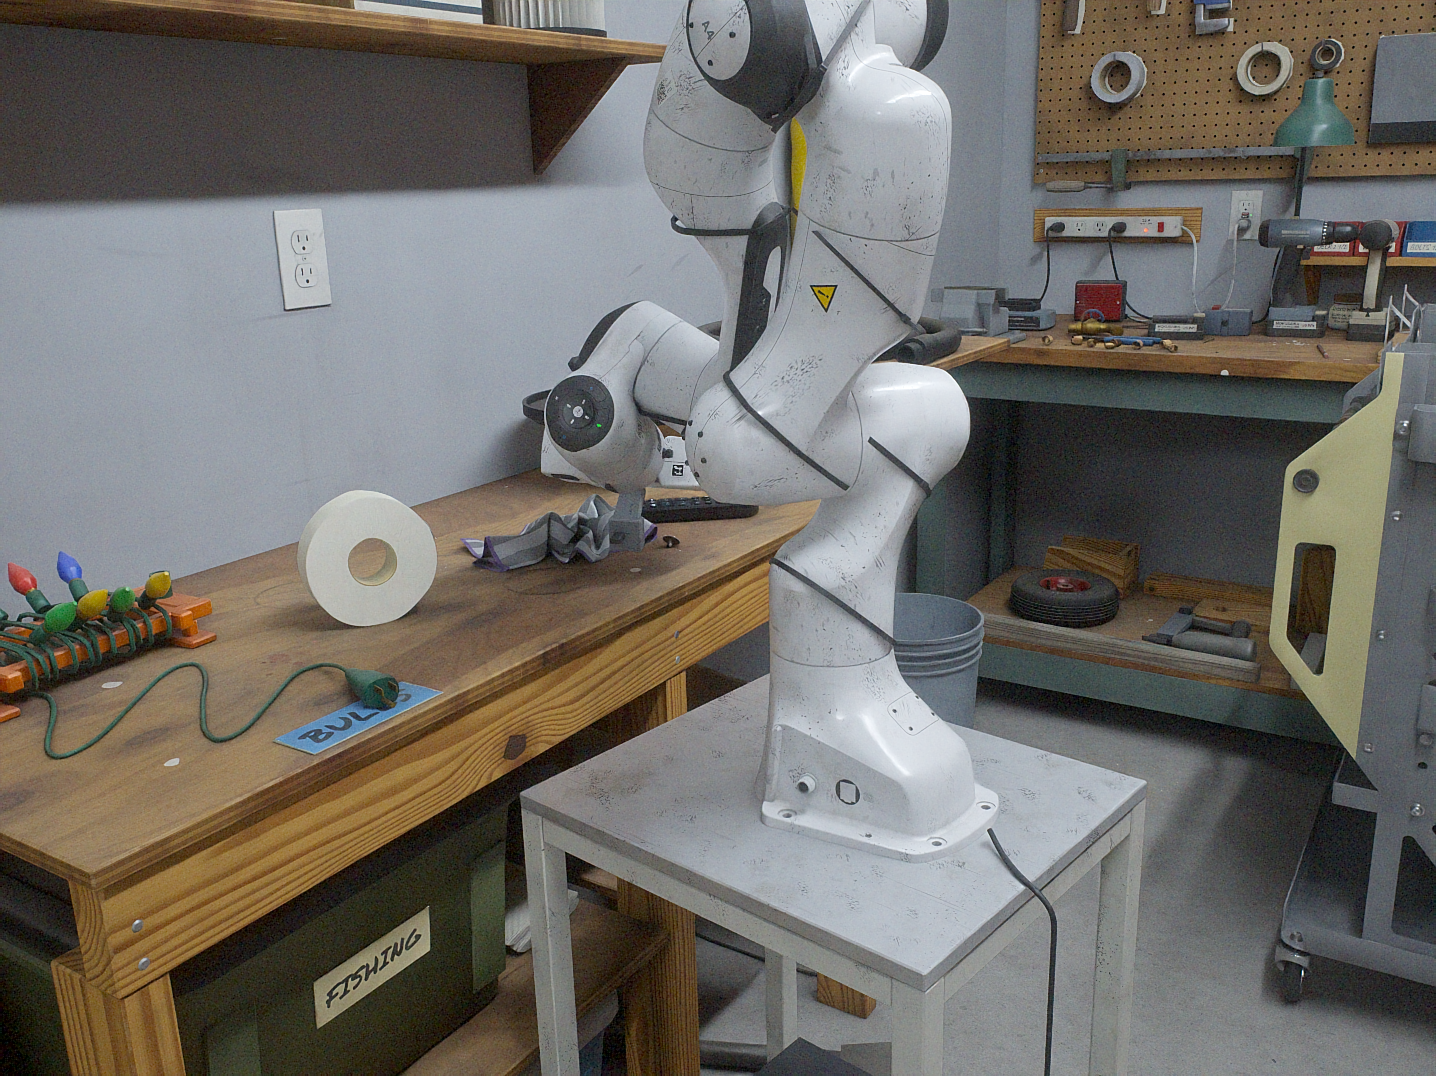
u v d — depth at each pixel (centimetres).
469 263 177.4
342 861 103.0
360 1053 120.3
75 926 105.1
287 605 134.6
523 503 173.7
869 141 90.3
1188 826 255.6
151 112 135.4
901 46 95.5
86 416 133.6
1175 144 309.6
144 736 103.5
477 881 129.5
